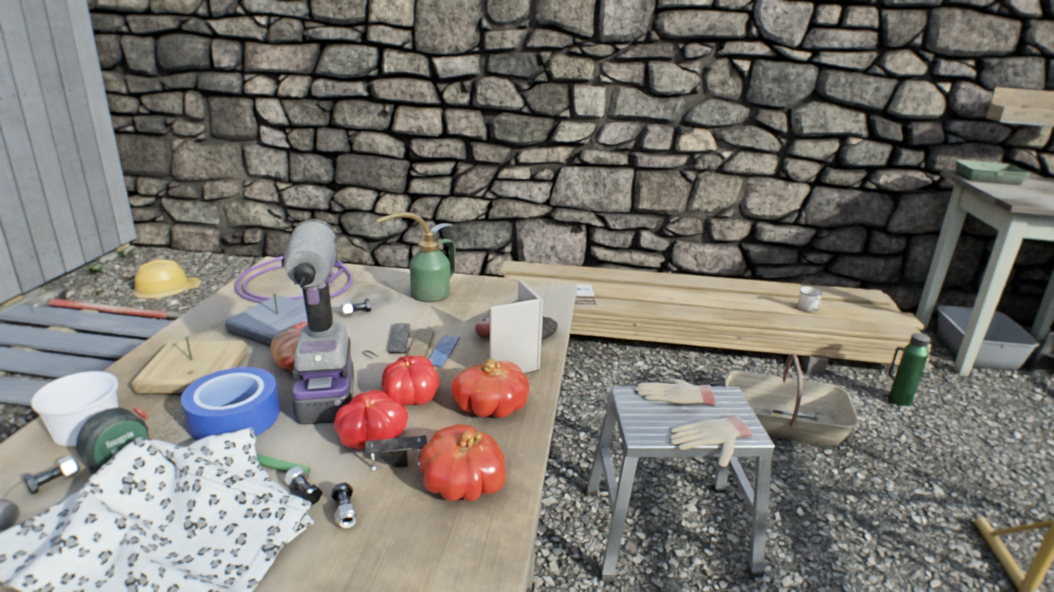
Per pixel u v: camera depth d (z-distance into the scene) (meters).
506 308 0.931
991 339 2.893
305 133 3.157
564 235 3.228
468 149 3.154
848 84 2.753
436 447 0.737
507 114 3.010
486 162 3.155
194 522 0.656
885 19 2.645
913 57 2.688
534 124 3.002
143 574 0.590
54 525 0.657
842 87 2.762
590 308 2.615
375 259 3.457
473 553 0.662
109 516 0.629
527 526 0.701
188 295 2.987
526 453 0.816
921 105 2.751
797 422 2.093
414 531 0.686
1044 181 2.668
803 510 1.850
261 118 3.212
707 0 2.691
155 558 0.616
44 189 2.871
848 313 2.675
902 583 1.610
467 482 0.708
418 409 0.895
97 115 3.140
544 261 3.289
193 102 3.173
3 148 2.644
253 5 2.928
